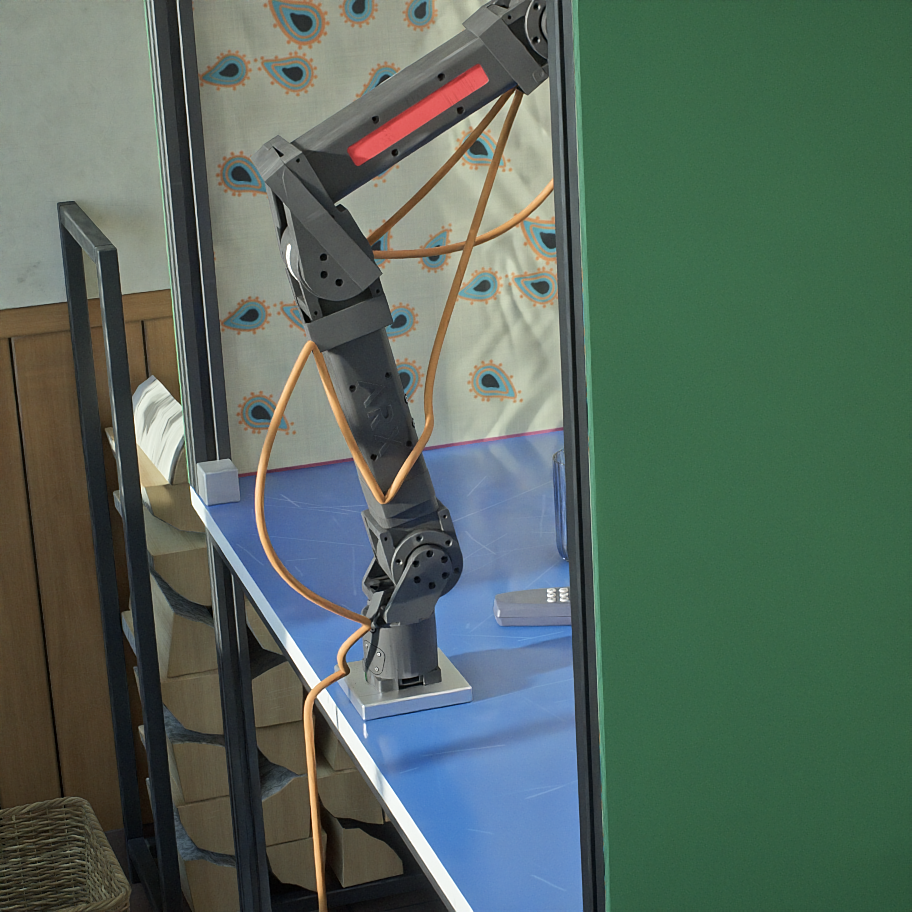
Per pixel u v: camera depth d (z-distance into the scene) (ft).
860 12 3.875
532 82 5.875
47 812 10.596
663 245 3.886
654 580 4.059
